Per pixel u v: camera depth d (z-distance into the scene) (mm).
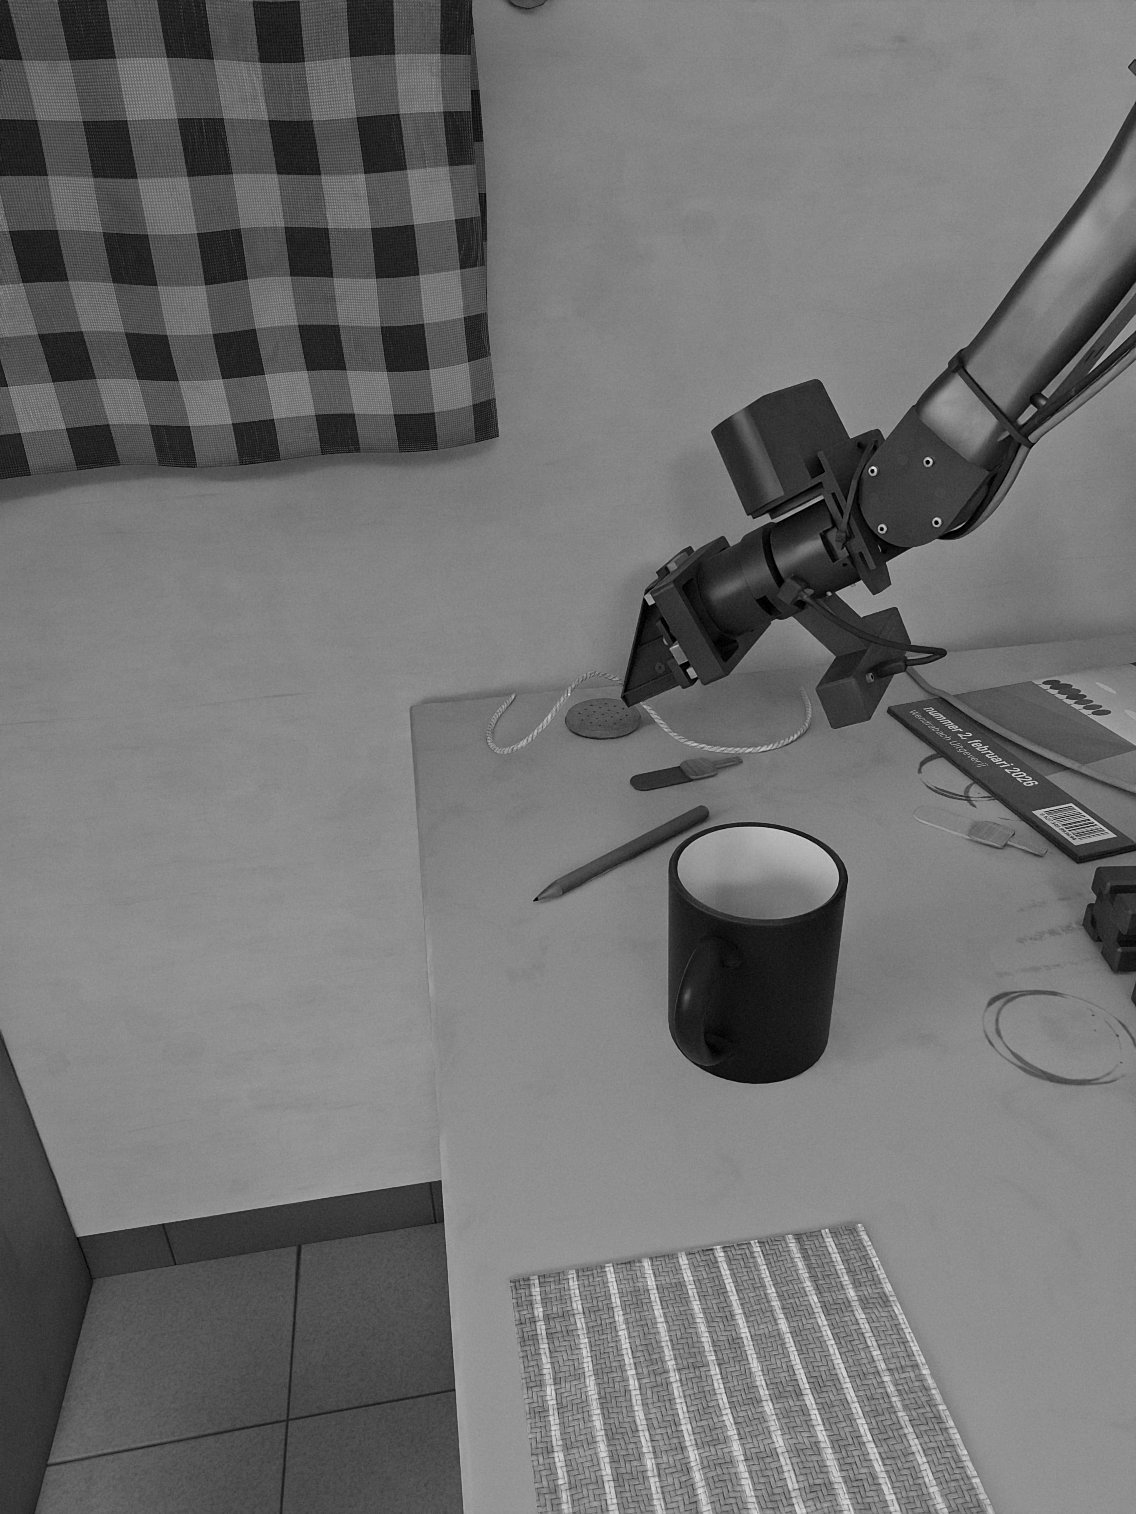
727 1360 397
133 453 769
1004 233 866
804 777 752
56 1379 1139
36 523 859
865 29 785
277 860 1039
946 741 777
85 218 692
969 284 881
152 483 857
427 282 731
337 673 957
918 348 899
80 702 934
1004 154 839
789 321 872
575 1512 356
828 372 897
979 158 837
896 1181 463
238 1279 1265
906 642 752
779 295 862
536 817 719
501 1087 516
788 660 1020
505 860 678
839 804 721
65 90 659
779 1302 416
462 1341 409
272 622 926
